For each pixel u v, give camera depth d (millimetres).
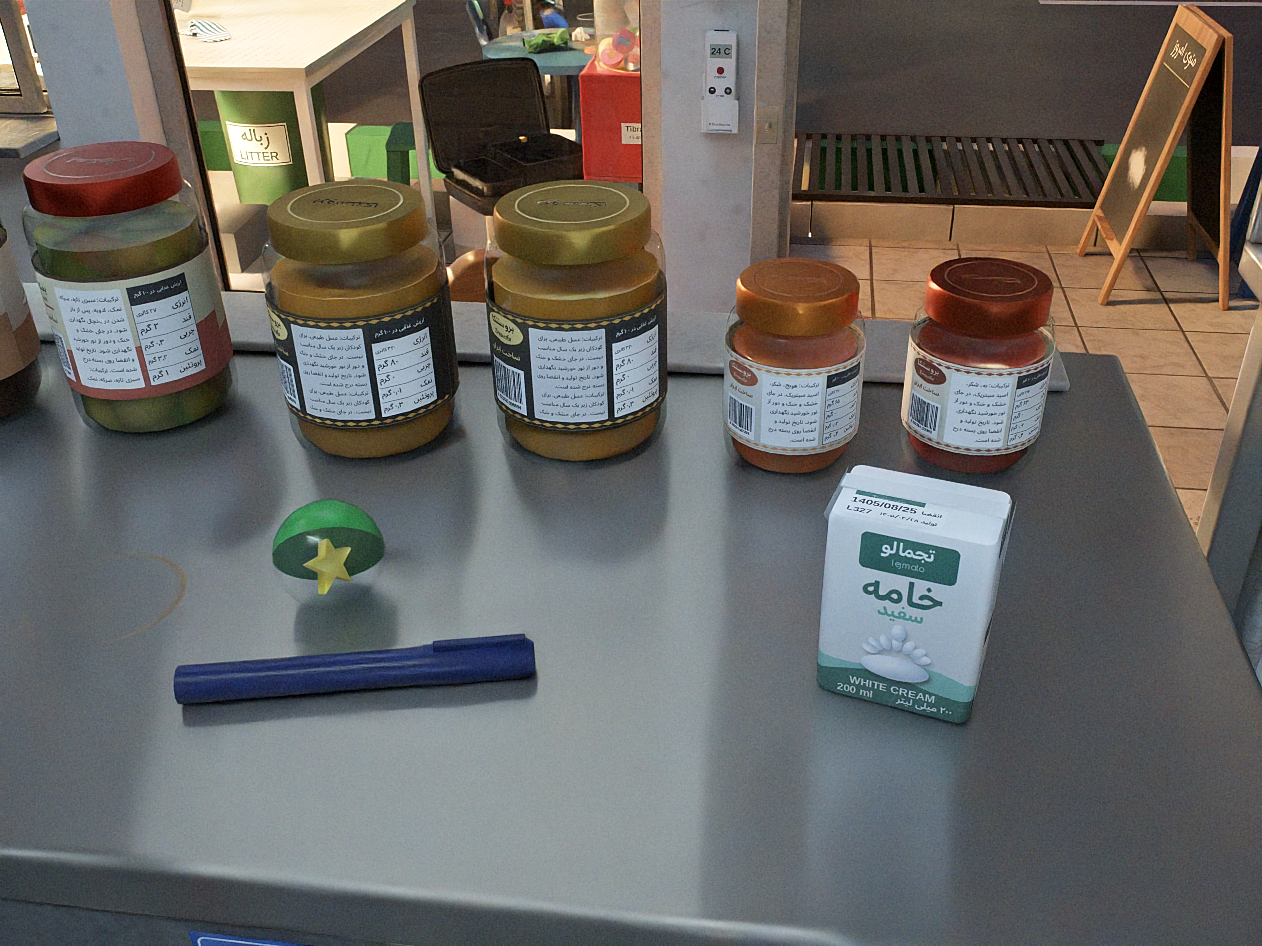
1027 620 502
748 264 2138
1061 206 4212
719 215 2098
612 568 537
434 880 392
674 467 611
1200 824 407
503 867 396
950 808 415
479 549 552
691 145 2041
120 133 2177
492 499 588
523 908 384
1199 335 3618
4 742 450
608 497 587
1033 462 609
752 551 547
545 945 391
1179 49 3661
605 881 391
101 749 446
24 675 482
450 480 603
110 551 555
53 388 696
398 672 464
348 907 395
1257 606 687
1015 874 391
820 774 429
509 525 568
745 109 1997
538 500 586
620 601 517
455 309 764
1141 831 405
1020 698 461
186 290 615
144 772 435
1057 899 382
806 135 4973
